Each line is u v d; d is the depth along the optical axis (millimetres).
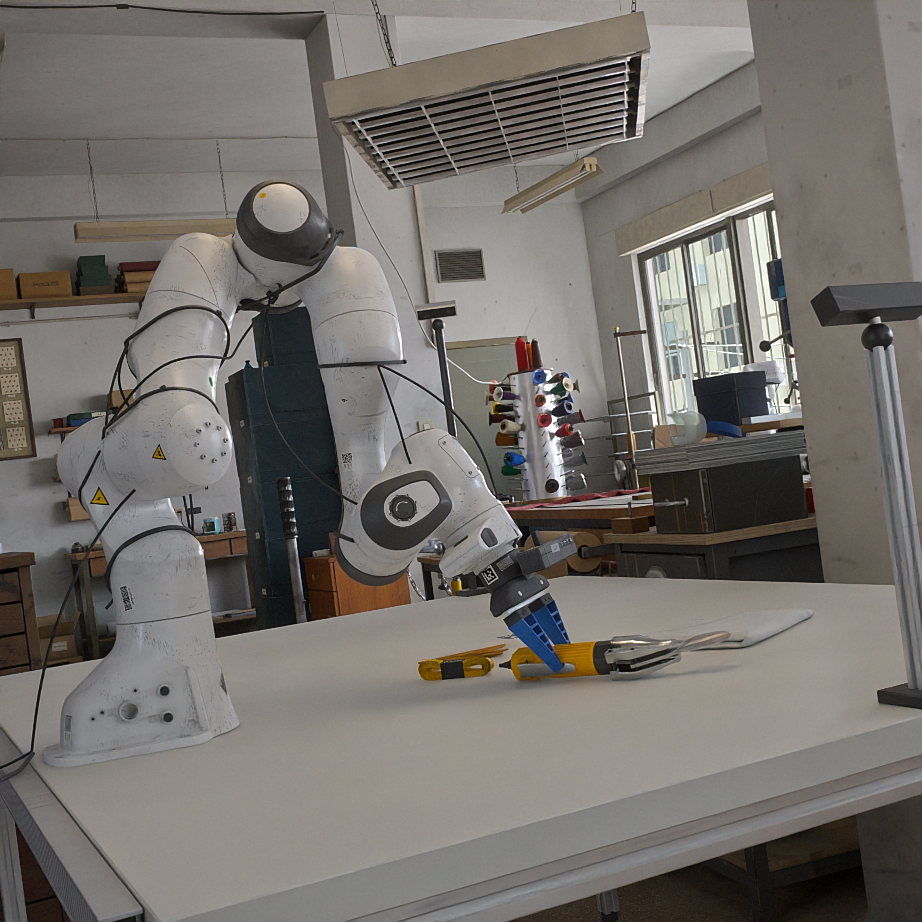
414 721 1379
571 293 11455
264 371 6250
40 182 9484
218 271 1549
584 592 2487
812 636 1596
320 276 1575
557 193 9681
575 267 11488
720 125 9409
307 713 1519
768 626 1628
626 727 1207
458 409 10926
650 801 976
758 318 9727
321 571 6008
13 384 9417
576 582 2713
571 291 11456
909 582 1144
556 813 942
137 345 1501
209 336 1521
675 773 1013
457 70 4577
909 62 2233
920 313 1182
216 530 9334
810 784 1043
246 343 10185
